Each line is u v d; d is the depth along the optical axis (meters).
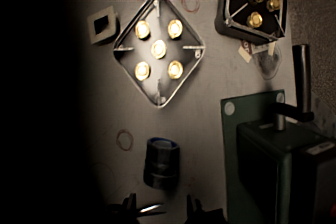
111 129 0.392
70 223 0.300
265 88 0.413
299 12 1.321
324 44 1.368
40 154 0.328
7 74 0.349
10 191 0.316
